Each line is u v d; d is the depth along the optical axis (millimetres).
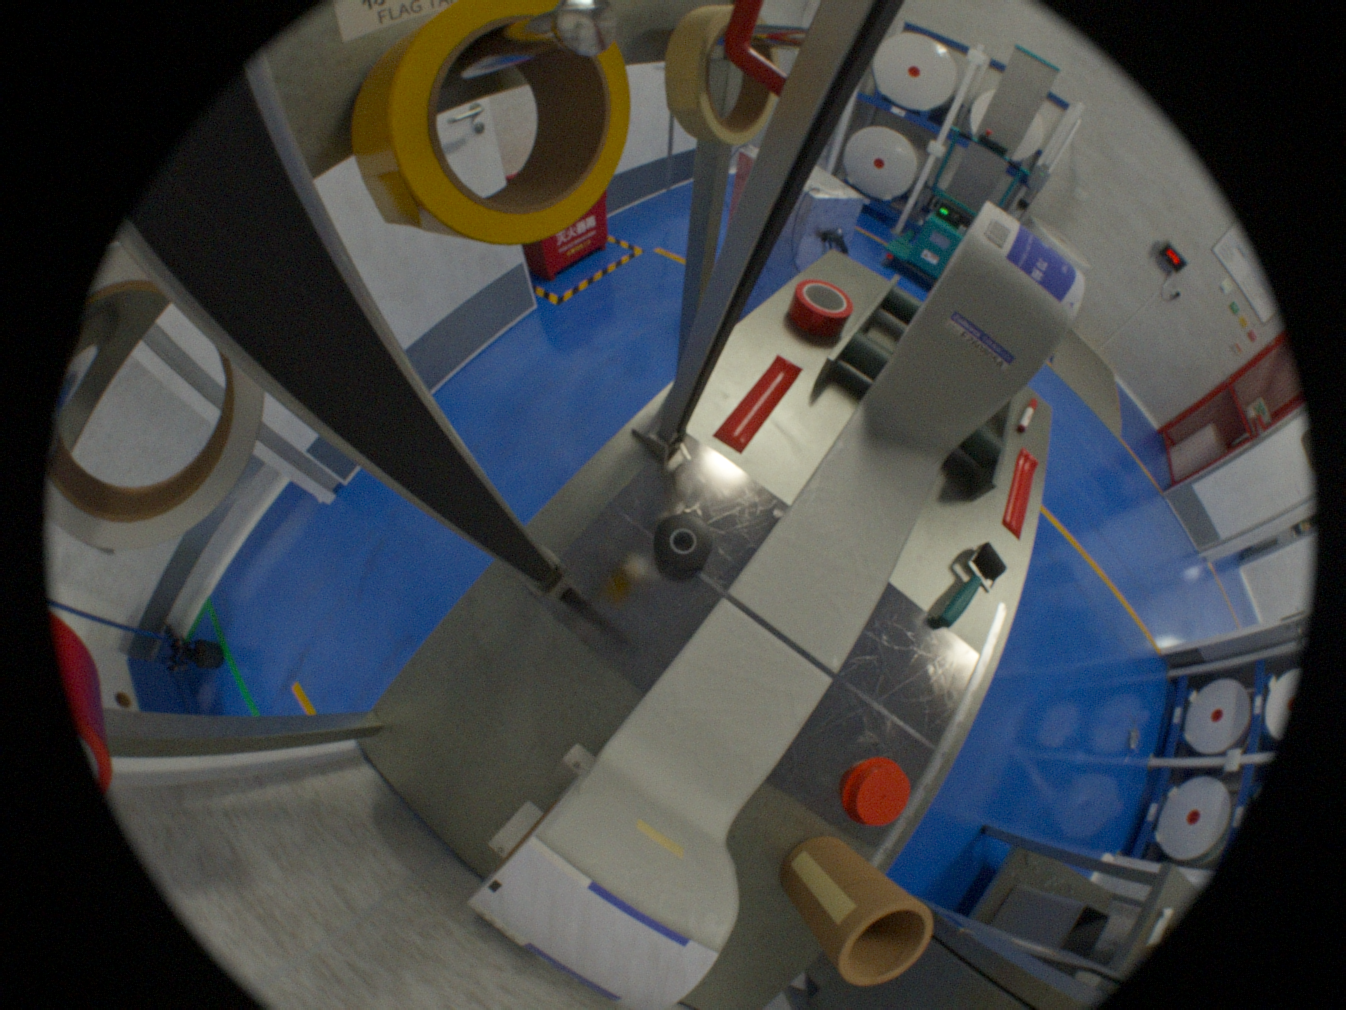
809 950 307
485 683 412
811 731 413
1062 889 715
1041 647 1308
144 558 720
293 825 196
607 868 220
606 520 489
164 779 98
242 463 90
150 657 802
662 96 1580
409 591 1247
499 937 263
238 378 76
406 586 1252
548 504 495
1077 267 1539
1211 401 1415
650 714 412
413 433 95
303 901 137
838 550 493
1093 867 496
